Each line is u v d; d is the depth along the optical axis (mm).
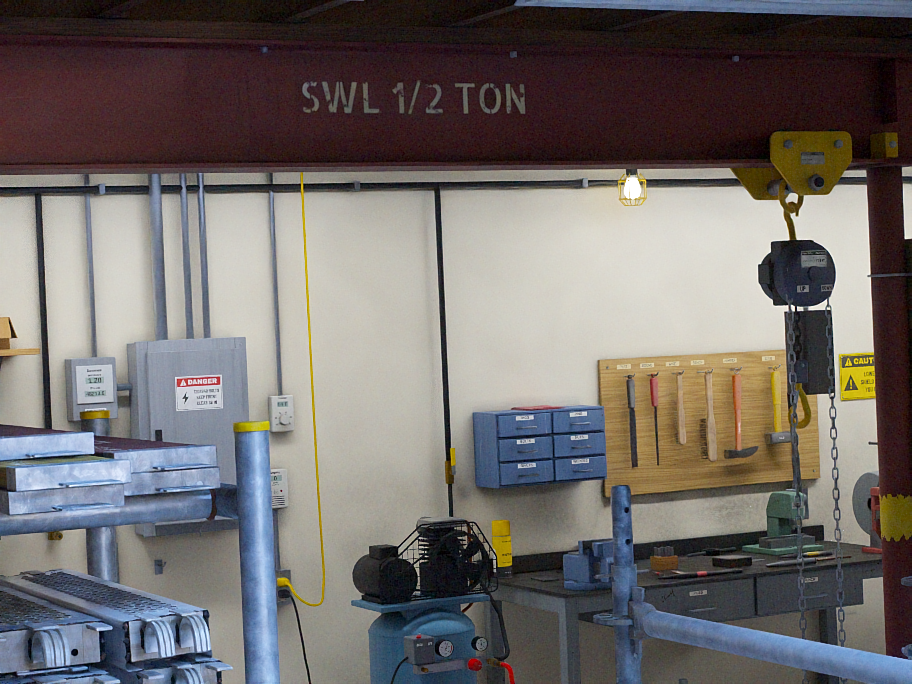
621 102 5041
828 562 7496
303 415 7225
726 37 5099
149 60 4512
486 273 7548
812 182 5159
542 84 4944
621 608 4007
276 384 7181
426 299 7439
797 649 3510
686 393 7901
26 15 4949
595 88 5009
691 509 7931
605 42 4945
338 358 7286
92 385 6815
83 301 6880
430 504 7440
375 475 7345
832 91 5321
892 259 5356
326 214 7270
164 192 7007
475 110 4864
